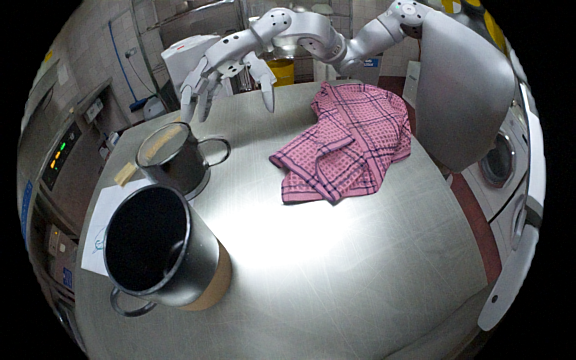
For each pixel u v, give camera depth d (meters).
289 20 0.218
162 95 1.422
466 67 0.158
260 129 0.318
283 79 1.674
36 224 0.525
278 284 0.168
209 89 0.297
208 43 0.810
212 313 0.152
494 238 0.785
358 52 0.318
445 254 0.154
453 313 0.101
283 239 0.198
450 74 0.194
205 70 0.238
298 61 1.937
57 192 0.736
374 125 0.253
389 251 0.173
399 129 0.245
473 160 0.234
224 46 0.223
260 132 0.313
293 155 0.248
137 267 0.134
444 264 0.148
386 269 0.162
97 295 0.146
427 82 0.255
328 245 0.188
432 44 0.198
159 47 1.487
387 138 0.237
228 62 0.241
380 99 0.286
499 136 0.670
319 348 0.124
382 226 0.192
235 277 0.176
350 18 1.189
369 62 1.650
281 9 0.217
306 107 0.348
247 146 0.294
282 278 0.172
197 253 0.113
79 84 1.310
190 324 0.143
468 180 1.131
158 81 1.779
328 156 0.248
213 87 0.297
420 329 0.111
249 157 0.279
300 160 0.245
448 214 0.183
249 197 0.236
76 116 0.995
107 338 0.103
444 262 0.149
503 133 0.616
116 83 1.591
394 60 1.958
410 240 0.176
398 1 0.209
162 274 0.169
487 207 0.894
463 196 1.099
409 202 0.205
